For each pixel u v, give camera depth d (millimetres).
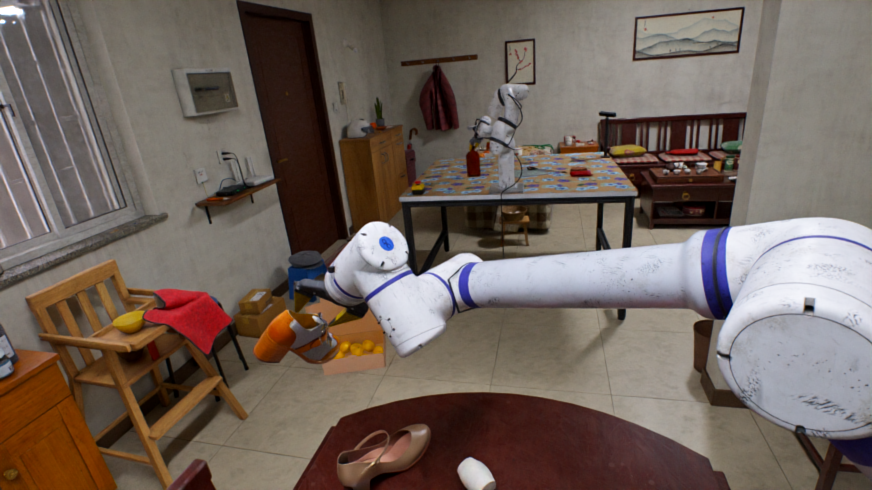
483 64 5445
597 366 2391
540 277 681
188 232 2607
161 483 1807
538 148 4542
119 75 2171
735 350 351
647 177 4252
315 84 4066
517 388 2284
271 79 3484
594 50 5108
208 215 2755
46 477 1525
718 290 492
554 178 2873
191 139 2622
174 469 1965
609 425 1034
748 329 340
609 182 2674
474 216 4387
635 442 982
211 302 1921
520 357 2523
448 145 5923
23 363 1508
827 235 404
